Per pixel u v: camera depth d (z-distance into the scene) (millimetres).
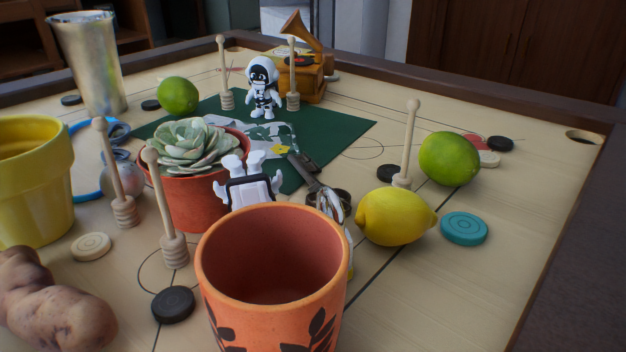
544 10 1774
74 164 481
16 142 377
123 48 2131
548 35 1803
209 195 348
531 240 360
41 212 339
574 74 1799
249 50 909
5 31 1951
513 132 544
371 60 760
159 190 300
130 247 356
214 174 333
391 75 707
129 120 588
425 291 311
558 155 490
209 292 204
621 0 1593
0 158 372
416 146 512
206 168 337
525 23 1836
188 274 328
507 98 597
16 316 257
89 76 558
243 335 208
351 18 1354
